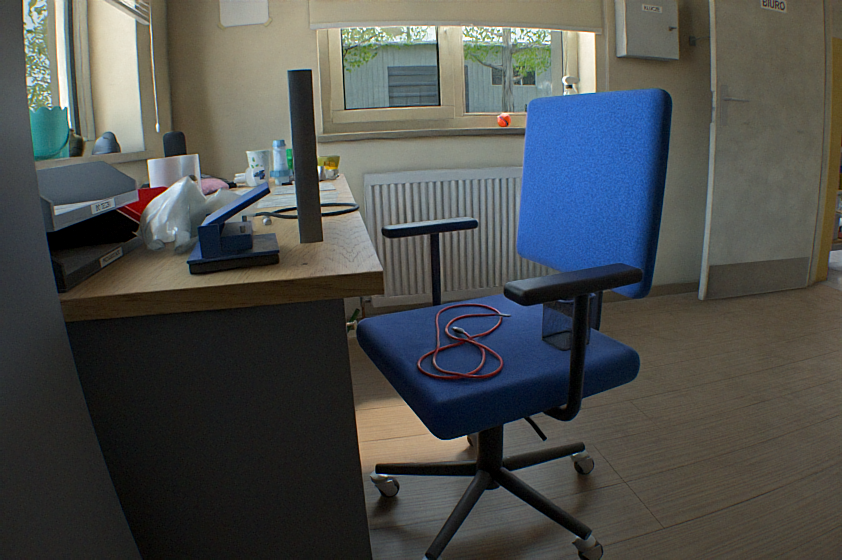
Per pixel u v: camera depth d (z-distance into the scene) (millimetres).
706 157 2505
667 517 1085
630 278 763
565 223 1084
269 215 844
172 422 517
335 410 547
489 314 1134
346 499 580
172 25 1910
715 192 2364
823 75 2282
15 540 275
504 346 980
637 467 1287
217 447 534
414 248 2255
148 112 1707
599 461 1333
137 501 535
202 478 541
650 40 2196
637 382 1752
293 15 1994
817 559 859
